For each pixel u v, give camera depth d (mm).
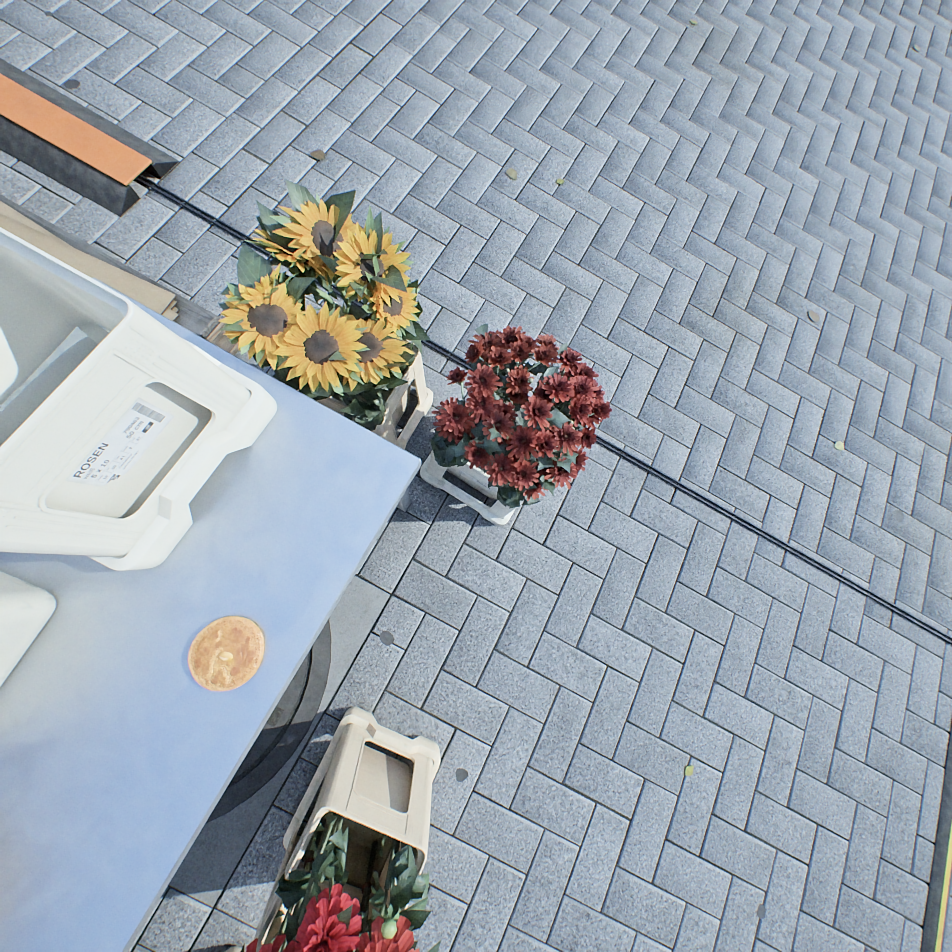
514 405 718
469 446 652
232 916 857
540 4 1656
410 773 905
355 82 1405
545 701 1054
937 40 2110
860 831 1116
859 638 1251
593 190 1480
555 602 1121
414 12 1531
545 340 692
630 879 994
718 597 1201
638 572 1177
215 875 864
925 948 1070
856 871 1090
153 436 448
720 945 995
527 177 1440
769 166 1669
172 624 513
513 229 1377
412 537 1090
